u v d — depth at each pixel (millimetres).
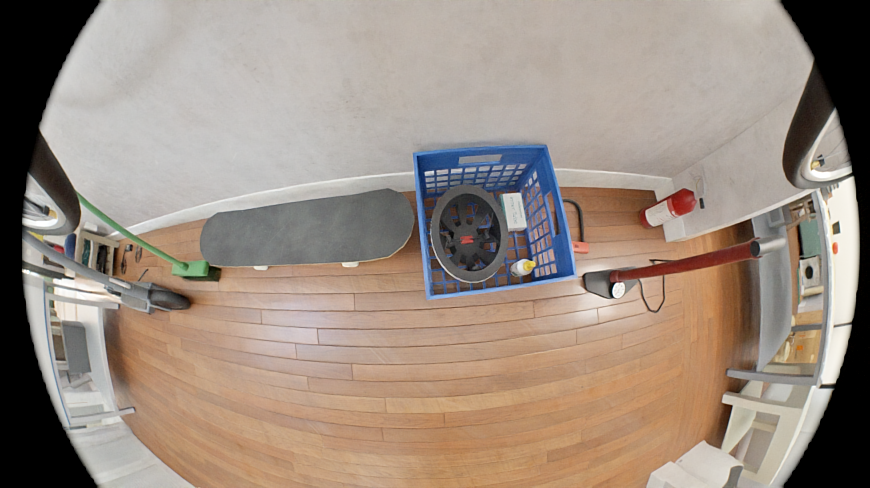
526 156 613
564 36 276
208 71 238
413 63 347
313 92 376
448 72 373
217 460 600
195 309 755
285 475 623
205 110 320
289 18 214
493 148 566
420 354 741
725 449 440
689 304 752
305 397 705
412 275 789
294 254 688
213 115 343
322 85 364
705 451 487
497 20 264
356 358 737
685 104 347
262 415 680
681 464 537
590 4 205
